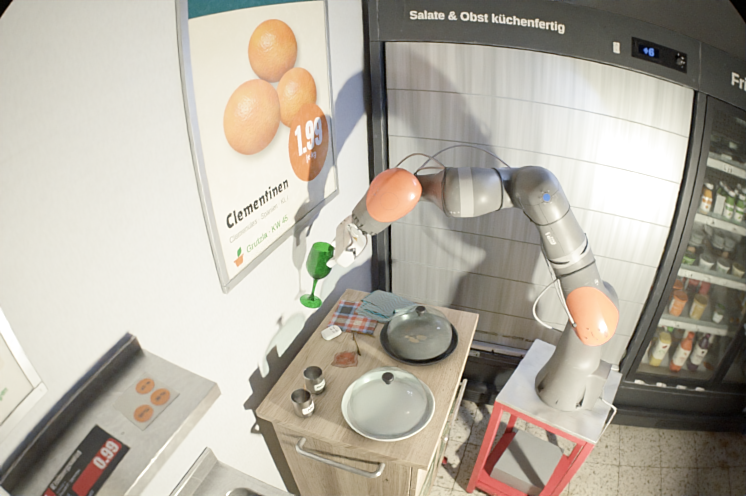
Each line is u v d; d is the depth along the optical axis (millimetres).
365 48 1443
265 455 1258
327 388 1150
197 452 914
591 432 1130
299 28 997
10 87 337
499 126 1406
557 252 1037
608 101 1179
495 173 1052
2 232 390
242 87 855
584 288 1029
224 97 808
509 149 1437
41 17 335
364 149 1626
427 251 1819
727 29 1170
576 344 1186
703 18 1233
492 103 1370
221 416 1007
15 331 428
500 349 1920
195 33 664
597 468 1702
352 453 1041
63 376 528
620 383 1714
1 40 282
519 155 1437
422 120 1507
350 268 1709
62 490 400
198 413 593
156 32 580
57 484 406
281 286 1220
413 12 1249
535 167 1001
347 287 1713
